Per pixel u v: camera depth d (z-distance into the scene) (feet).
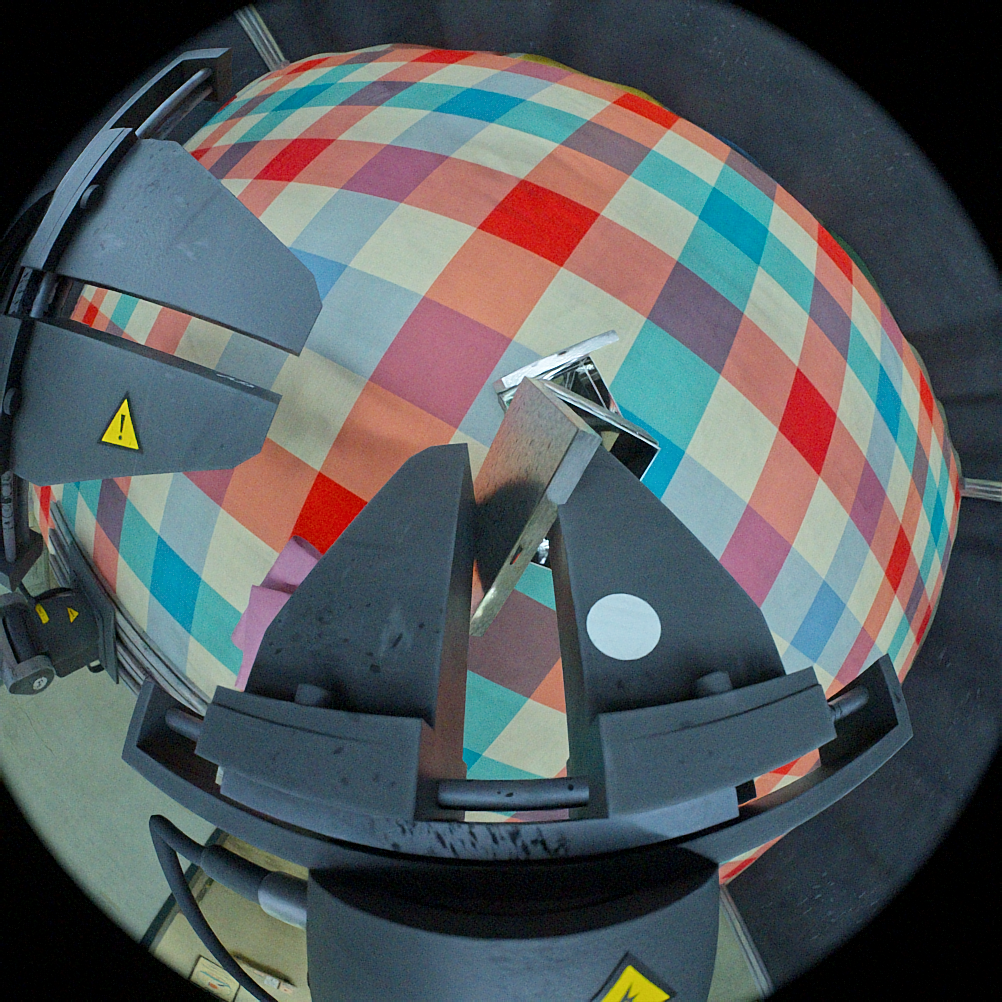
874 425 0.690
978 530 0.512
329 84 0.550
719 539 0.726
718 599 0.171
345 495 0.718
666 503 0.718
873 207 0.318
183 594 0.745
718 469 0.711
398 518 0.243
